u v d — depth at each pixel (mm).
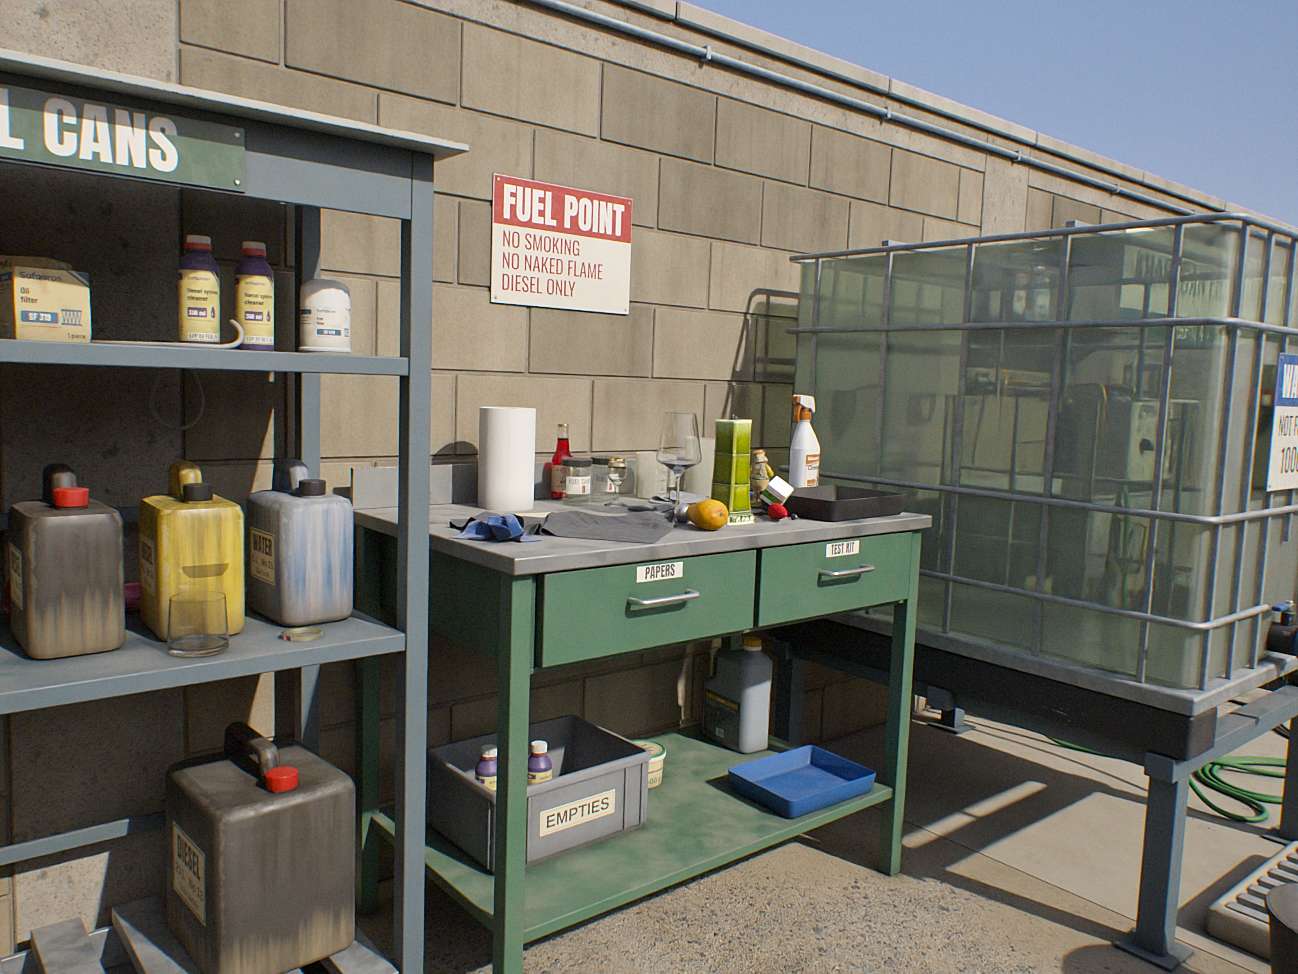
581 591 1708
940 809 2826
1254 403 2091
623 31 2513
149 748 1952
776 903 2280
